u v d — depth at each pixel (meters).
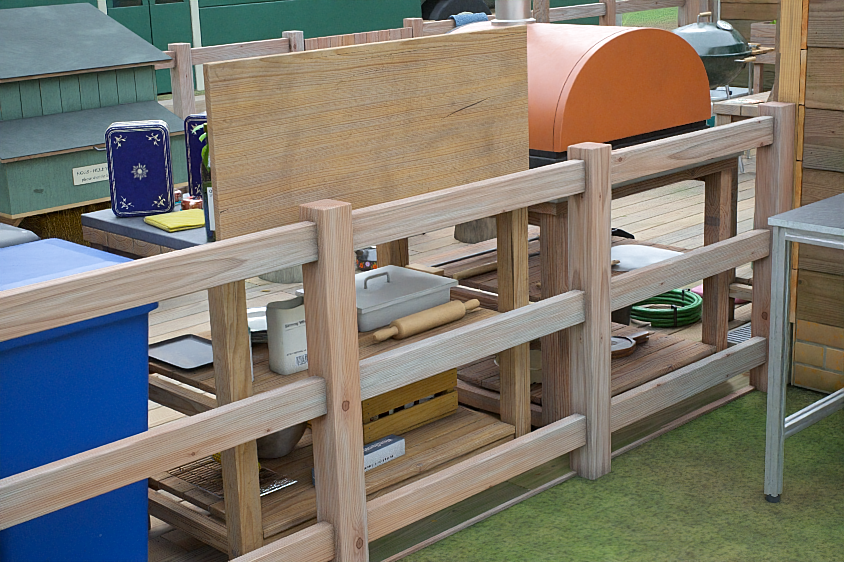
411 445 3.863
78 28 6.611
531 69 4.121
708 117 4.503
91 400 3.032
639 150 3.941
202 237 3.215
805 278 4.574
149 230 3.309
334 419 3.228
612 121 4.145
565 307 3.818
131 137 3.412
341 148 3.317
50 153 5.837
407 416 3.940
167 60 6.504
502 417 4.017
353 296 3.204
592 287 3.851
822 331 4.566
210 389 3.396
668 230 7.000
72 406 3.000
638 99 4.219
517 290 3.884
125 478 2.863
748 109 5.120
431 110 3.512
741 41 8.169
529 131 4.069
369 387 3.326
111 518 3.140
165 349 3.691
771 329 3.693
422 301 3.914
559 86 4.011
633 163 3.931
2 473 2.913
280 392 3.135
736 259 4.406
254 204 3.157
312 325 3.210
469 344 3.559
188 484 3.650
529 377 3.987
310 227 3.108
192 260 2.892
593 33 4.173
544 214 3.998
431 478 3.570
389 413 3.949
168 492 3.654
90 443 3.055
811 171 4.477
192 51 7.513
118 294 2.776
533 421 4.229
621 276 4.015
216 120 3.042
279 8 10.717
